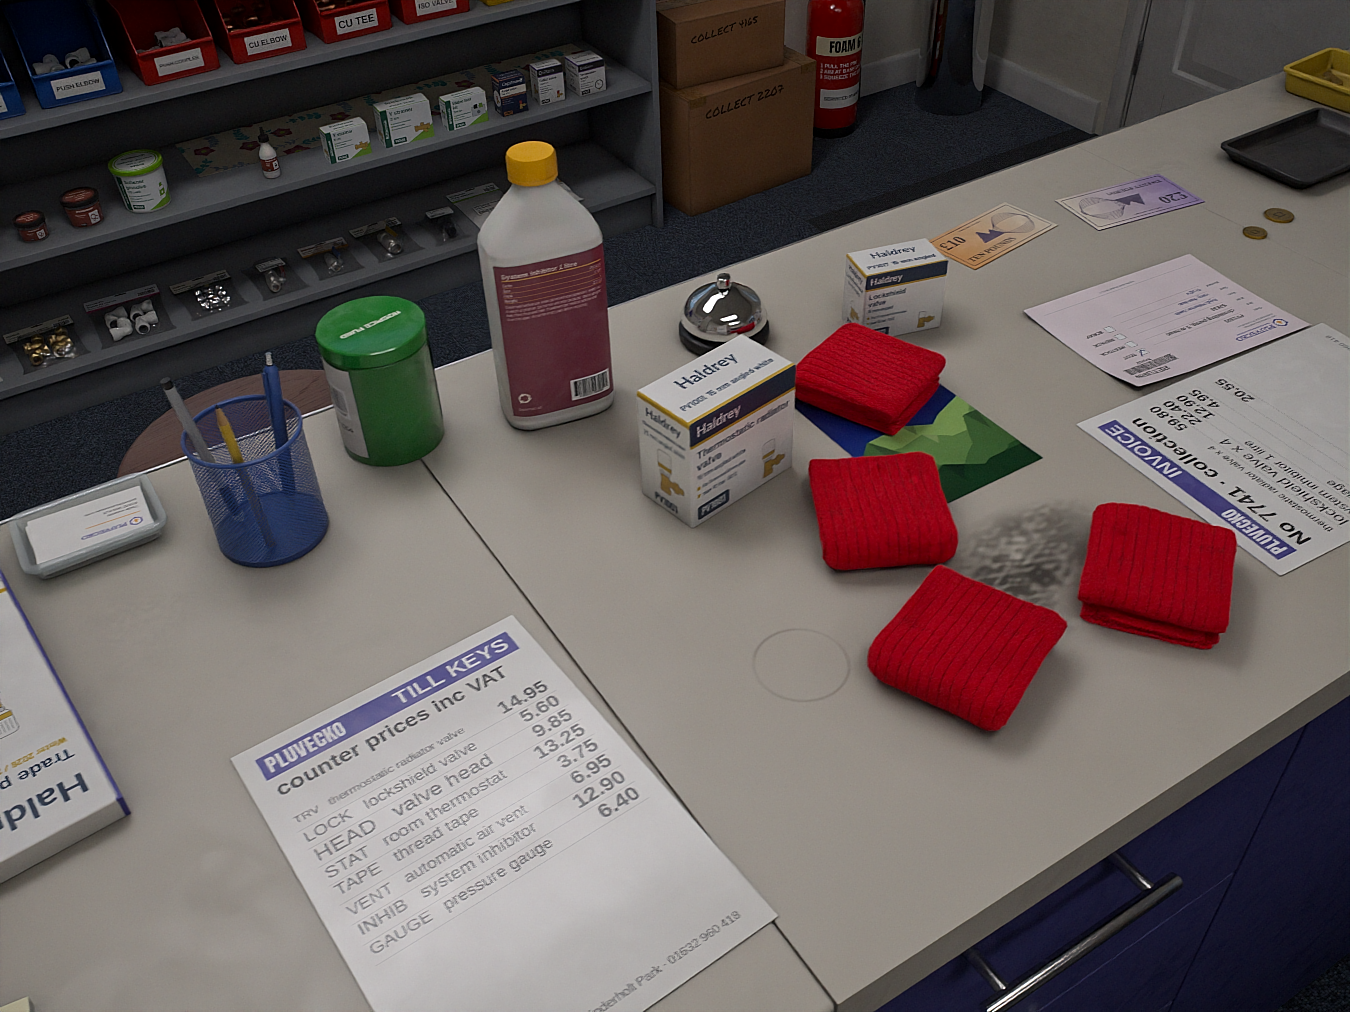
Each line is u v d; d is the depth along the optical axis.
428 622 0.887
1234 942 1.189
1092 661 0.842
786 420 0.969
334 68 2.925
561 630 0.877
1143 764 0.777
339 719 0.820
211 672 0.856
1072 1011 1.010
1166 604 0.837
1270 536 0.928
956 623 0.825
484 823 0.756
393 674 0.850
